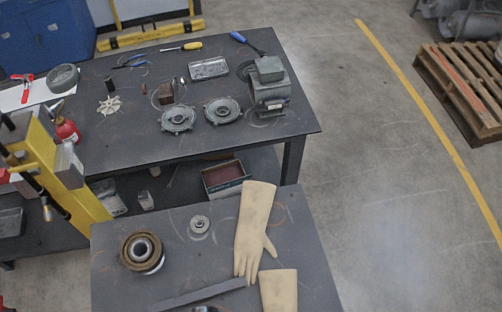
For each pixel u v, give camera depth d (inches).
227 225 40.88
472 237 73.64
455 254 71.54
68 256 73.93
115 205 67.71
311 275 37.06
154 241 36.56
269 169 77.35
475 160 86.82
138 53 61.22
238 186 71.69
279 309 33.67
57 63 109.64
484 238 73.20
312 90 103.08
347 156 88.52
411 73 108.15
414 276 69.39
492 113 97.65
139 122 50.87
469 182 82.70
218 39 62.65
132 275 37.39
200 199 73.36
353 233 76.10
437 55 98.01
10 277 70.24
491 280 66.91
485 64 97.21
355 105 99.20
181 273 37.55
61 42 103.12
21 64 104.62
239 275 36.74
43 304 66.96
